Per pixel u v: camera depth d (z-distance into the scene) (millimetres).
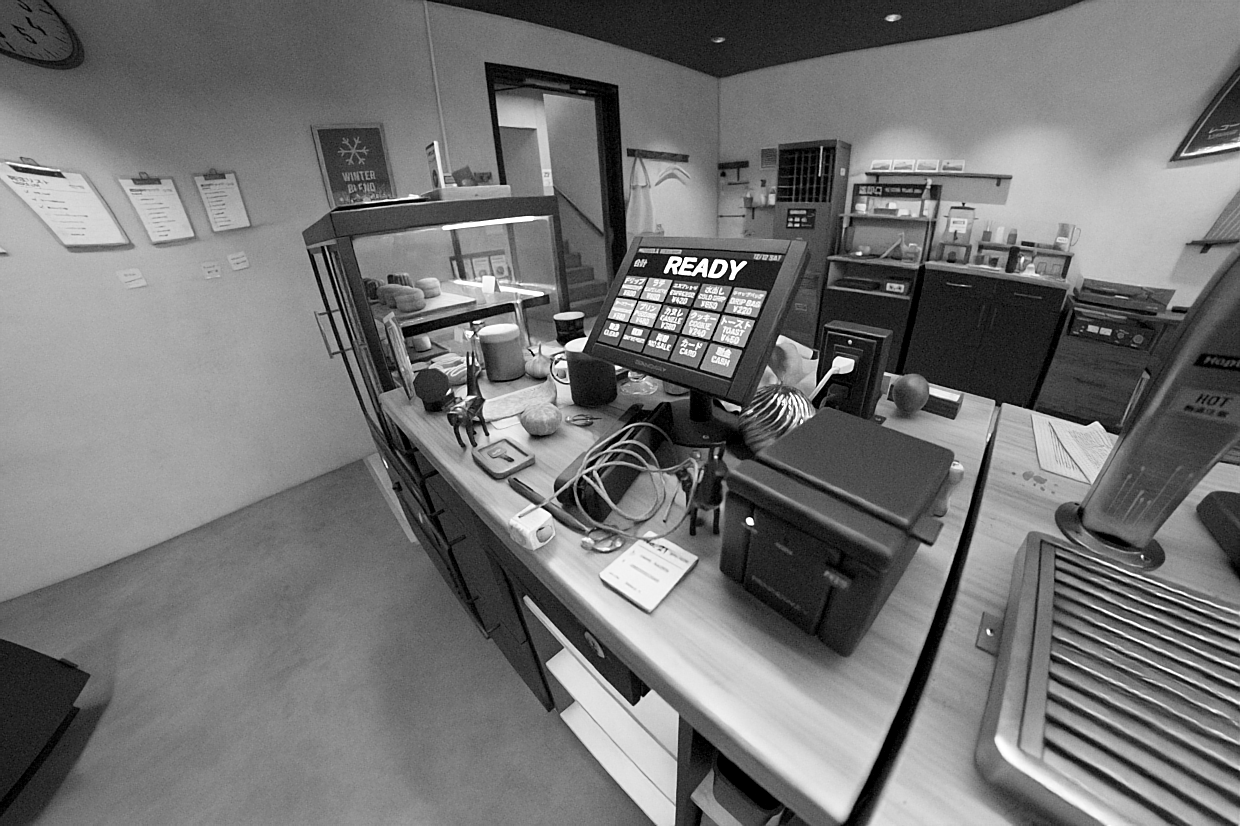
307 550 1578
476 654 1182
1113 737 173
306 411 1959
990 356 2382
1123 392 1867
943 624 299
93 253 1204
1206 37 1515
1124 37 1625
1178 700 204
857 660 268
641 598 322
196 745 873
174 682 1018
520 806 820
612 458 439
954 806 179
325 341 1152
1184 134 1608
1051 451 475
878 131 2622
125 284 1283
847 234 2902
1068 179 1961
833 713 237
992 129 2136
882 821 180
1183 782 158
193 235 1387
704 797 503
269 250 1624
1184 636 237
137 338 1355
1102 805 150
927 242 2702
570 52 2302
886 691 245
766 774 219
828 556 243
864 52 2444
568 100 4609
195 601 1300
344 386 2066
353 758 888
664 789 608
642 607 320
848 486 266
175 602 1289
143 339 1371
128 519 1477
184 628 1191
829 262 2940
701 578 345
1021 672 211
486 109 2099
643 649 288
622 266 559
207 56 1243
